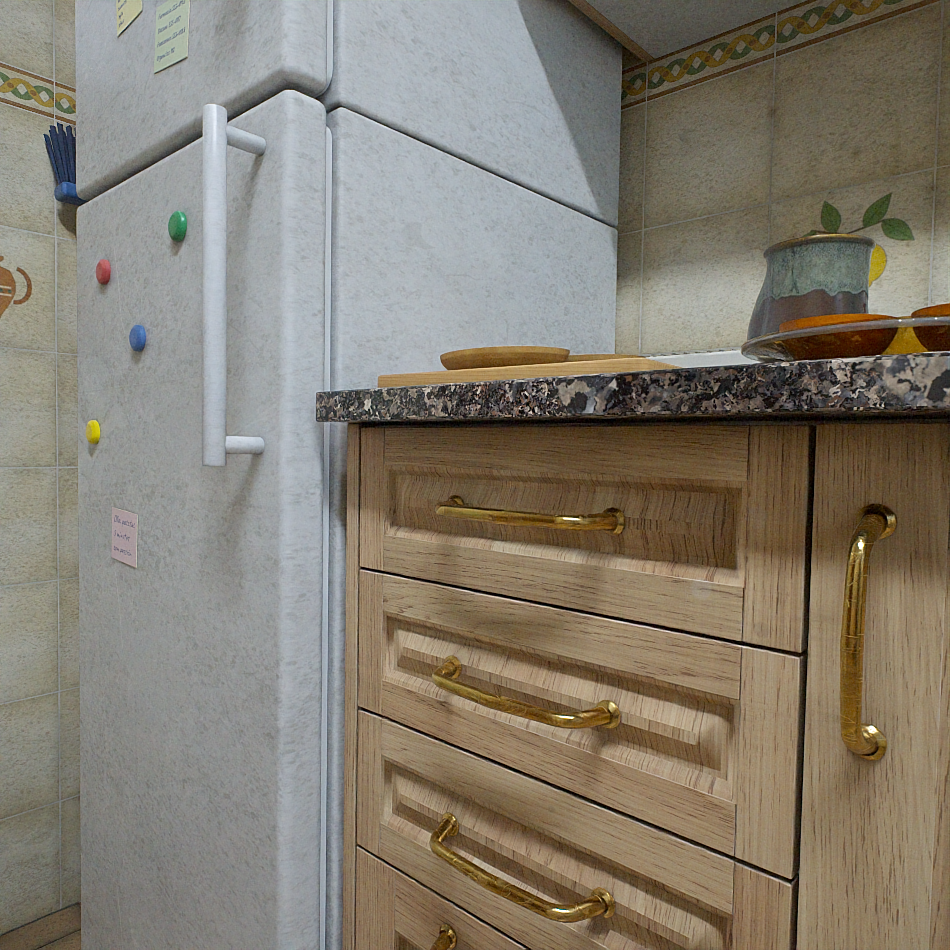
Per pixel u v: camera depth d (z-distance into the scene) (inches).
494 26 35.73
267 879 29.38
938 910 15.64
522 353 24.83
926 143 35.04
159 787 35.98
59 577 50.34
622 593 20.69
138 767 37.61
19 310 47.86
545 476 22.52
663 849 19.98
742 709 18.39
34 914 50.07
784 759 17.71
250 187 29.17
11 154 47.14
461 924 25.31
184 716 34.00
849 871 16.77
